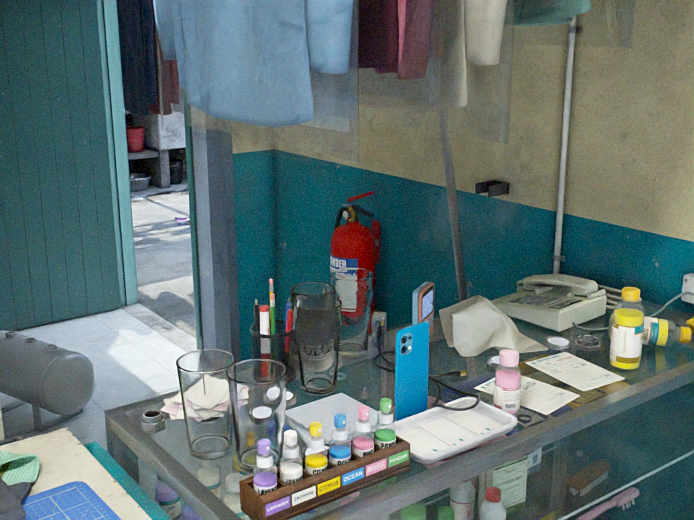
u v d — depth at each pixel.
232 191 3.162
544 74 2.143
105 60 4.511
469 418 1.393
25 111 4.281
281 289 3.359
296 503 1.127
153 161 8.218
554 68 2.115
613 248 2.060
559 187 2.138
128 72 4.899
